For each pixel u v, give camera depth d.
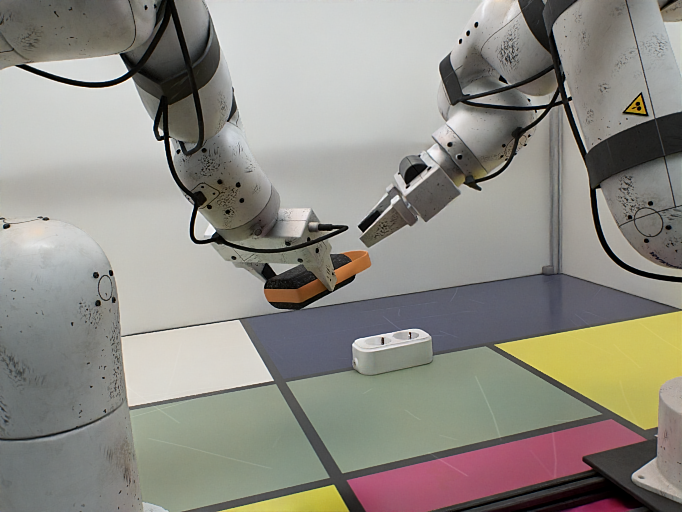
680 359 0.893
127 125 1.121
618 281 1.258
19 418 0.325
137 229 1.155
